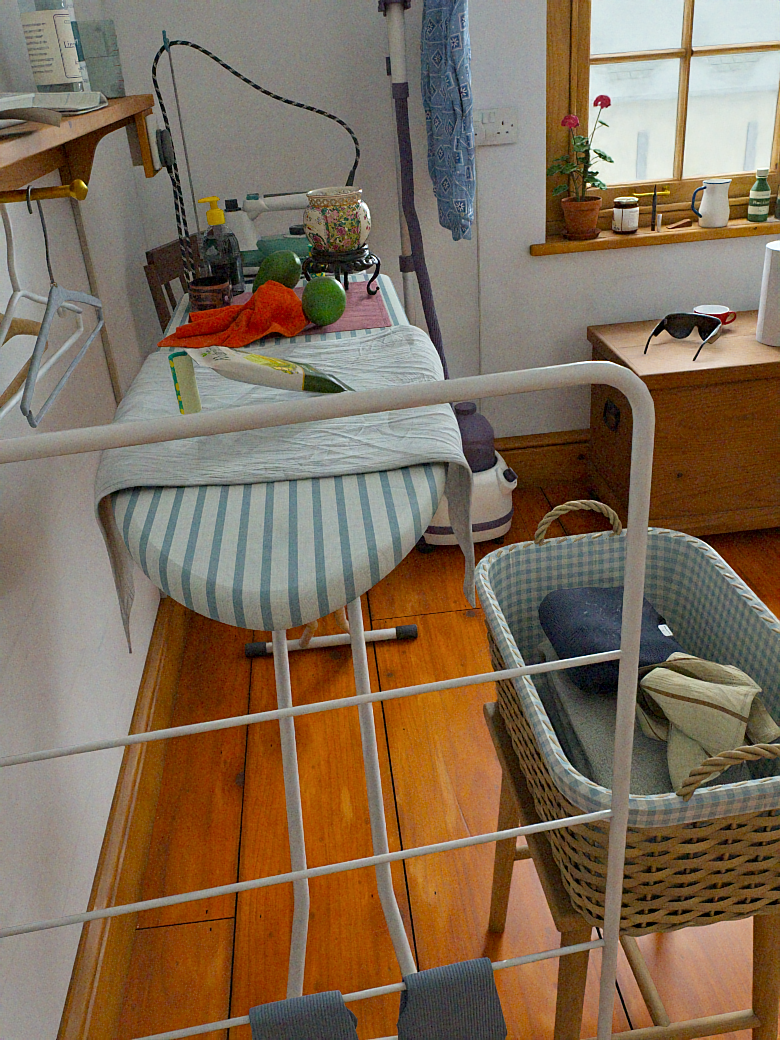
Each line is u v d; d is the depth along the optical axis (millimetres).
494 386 509
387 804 1665
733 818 799
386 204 2366
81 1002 1190
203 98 2210
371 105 2253
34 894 1115
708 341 2197
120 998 1342
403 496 840
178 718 1925
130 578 1064
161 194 2303
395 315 1390
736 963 1333
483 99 2271
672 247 2489
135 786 1577
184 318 1468
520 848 1326
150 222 2331
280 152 2283
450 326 2534
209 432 491
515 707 1036
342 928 1438
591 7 2303
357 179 2331
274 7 2134
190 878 1548
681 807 772
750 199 2478
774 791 778
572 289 2518
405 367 1151
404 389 503
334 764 1768
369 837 1599
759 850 833
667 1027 1073
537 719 877
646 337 2369
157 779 1730
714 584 1105
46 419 1369
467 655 2047
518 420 2686
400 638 2105
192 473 911
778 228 2462
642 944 1373
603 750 953
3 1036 980
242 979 1370
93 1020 1212
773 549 2349
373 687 1970
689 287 2547
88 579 1497
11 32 1396
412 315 2245
